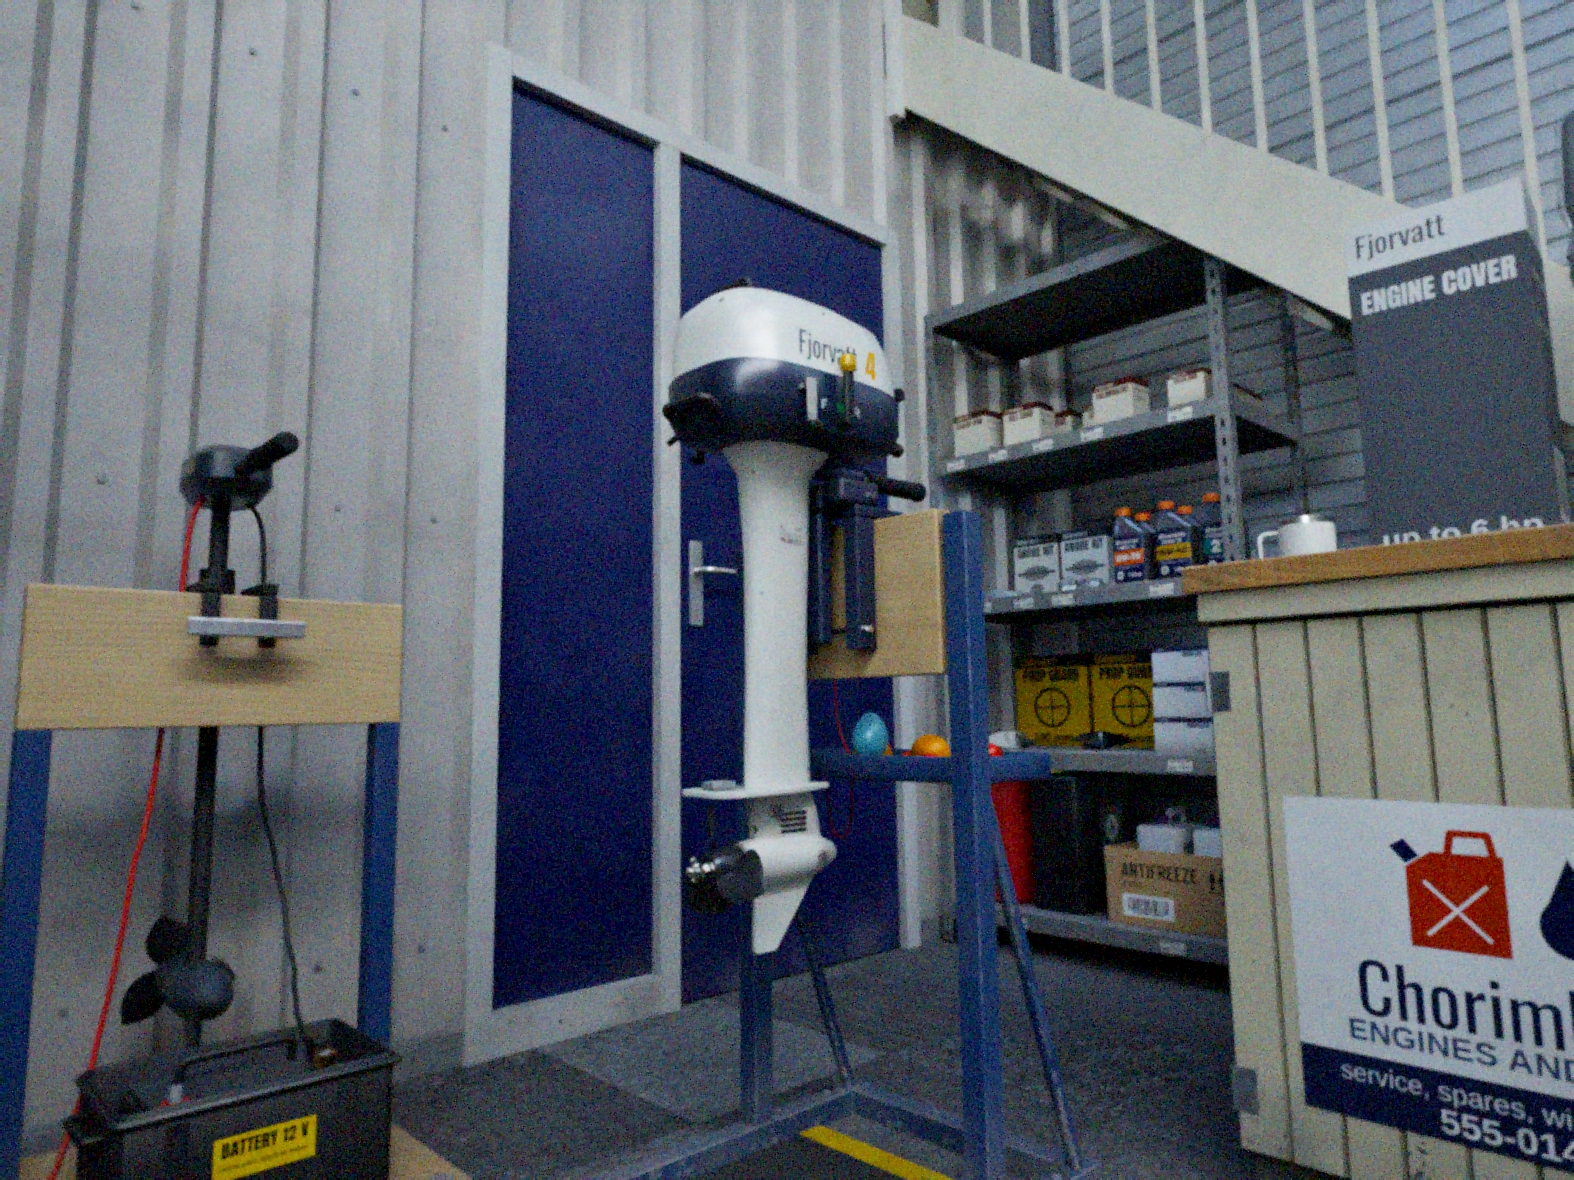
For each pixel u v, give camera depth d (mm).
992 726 3489
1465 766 1298
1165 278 3077
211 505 1661
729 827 2628
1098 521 3913
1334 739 1413
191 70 1912
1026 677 3449
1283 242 2447
